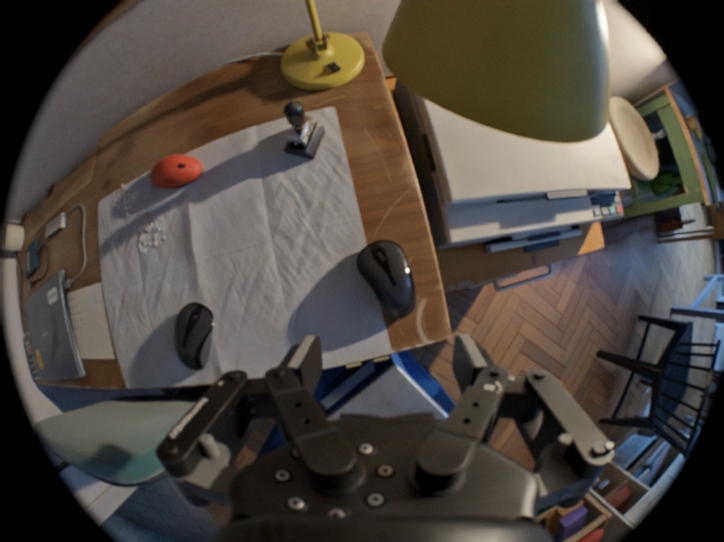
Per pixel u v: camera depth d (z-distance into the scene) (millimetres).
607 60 60
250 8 255
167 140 346
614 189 373
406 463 65
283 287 352
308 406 83
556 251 512
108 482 147
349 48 336
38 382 322
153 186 344
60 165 327
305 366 123
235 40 315
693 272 1200
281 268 352
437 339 360
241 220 350
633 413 1162
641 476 670
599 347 1141
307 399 86
